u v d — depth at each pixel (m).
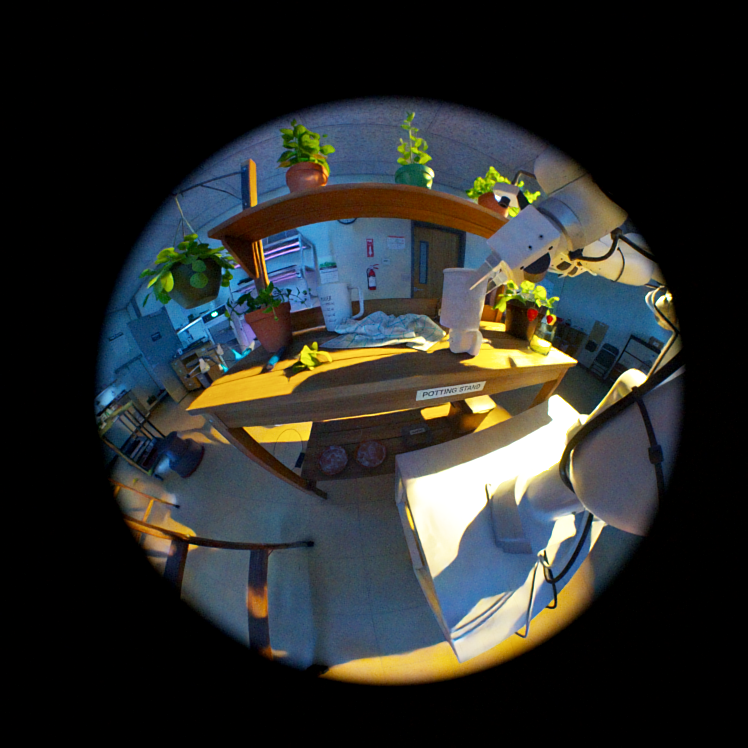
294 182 0.115
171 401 1.375
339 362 0.245
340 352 0.283
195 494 0.438
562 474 0.062
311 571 0.353
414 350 0.277
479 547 0.136
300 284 1.688
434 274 2.027
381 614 0.214
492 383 0.274
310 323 0.513
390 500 0.700
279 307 0.275
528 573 0.072
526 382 0.304
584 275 1.278
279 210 0.156
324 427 0.814
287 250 1.191
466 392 0.273
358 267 1.729
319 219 0.257
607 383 1.299
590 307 1.467
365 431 0.794
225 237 0.138
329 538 0.511
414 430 0.709
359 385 0.193
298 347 0.336
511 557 0.106
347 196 0.176
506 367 0.225
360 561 0.430
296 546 0.389
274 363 0.241
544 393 0.416
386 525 0.587
